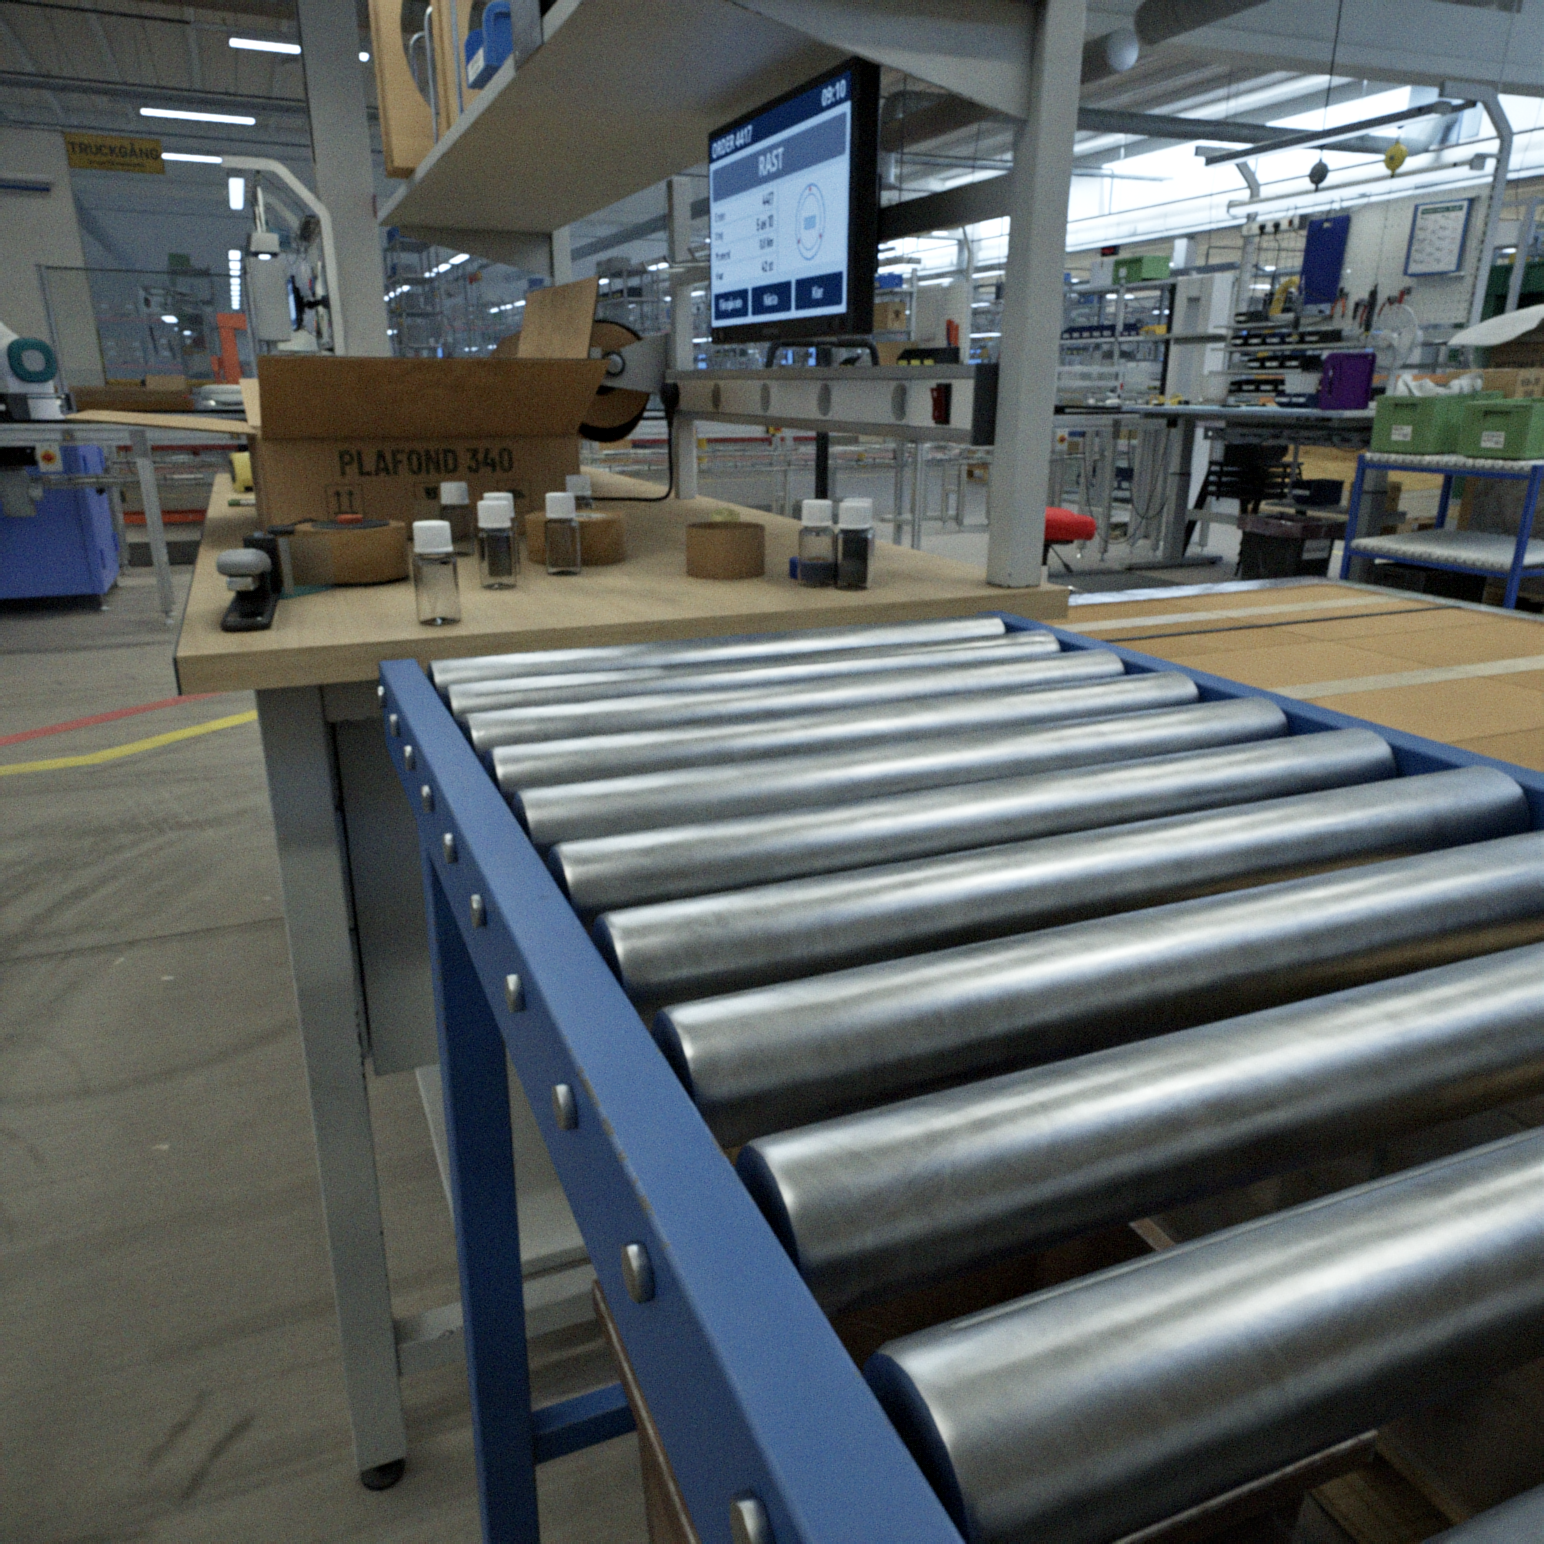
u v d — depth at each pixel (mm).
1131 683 823
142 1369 1387
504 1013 500
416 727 730
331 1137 1097
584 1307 1272
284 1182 1703
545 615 1031
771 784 633
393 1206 1653
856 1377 255
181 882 2714
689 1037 380
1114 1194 339
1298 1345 267
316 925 1034
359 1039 1080
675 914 463
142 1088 1929
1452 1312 282
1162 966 442
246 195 8635
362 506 1467
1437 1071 386
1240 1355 262
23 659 4851
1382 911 485
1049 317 1097
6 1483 1250
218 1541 1185
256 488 1625
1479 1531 223
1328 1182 1167
